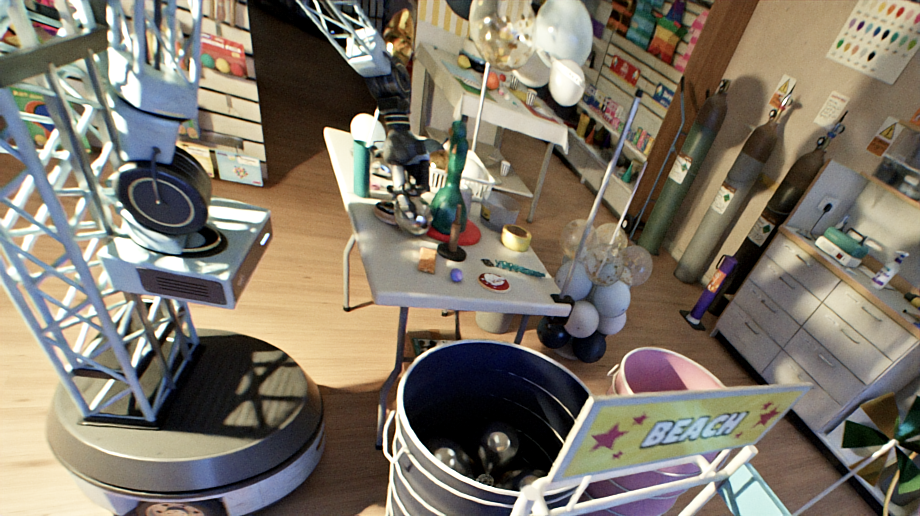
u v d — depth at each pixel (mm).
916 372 2766
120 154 864
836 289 2654
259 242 1060
